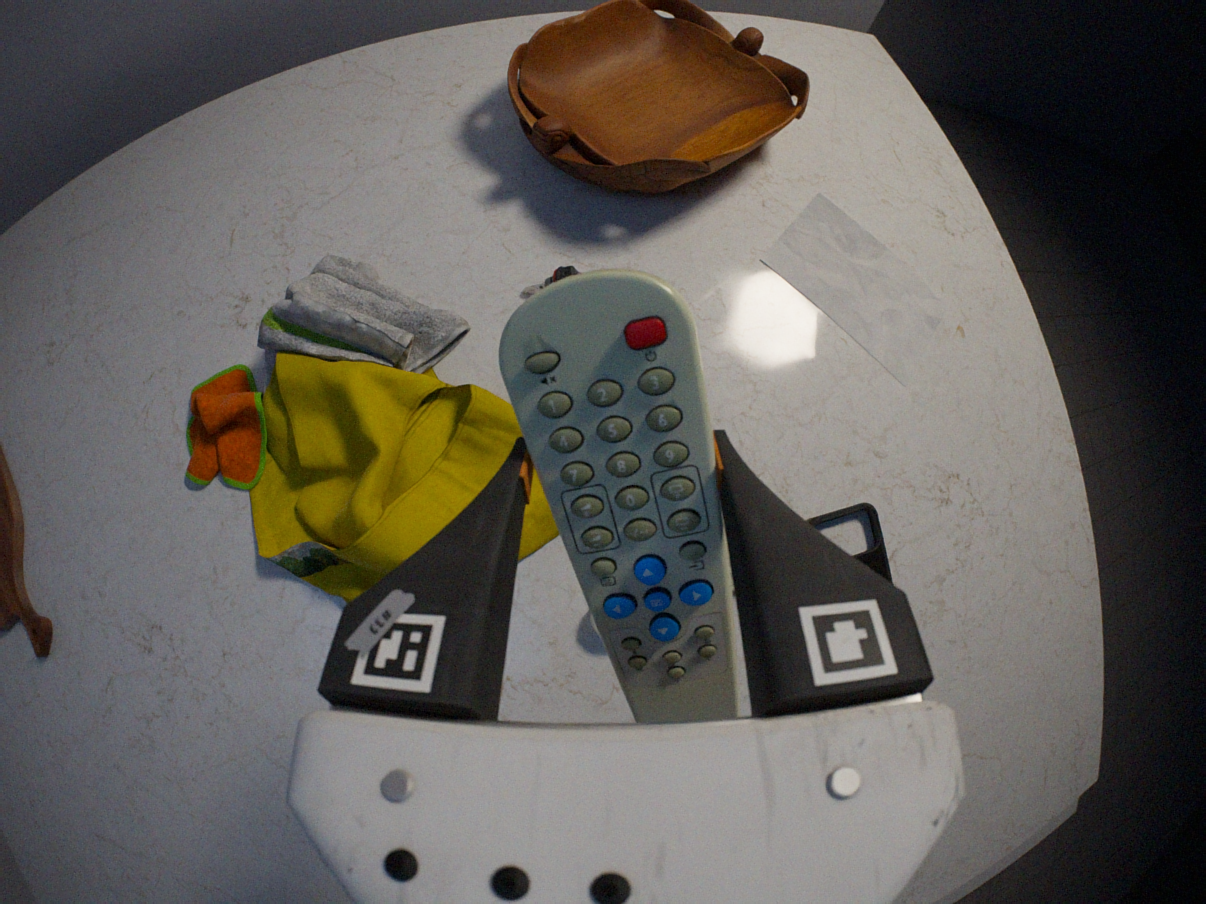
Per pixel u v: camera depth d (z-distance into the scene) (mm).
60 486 415
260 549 420
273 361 437
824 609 102
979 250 565
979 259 561
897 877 56
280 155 517
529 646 435
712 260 520
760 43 512
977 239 569
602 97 541
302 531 434
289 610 423
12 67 278
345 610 109
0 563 361
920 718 75
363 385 413
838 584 107
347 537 403
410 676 96
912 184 575
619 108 540
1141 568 1351
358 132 528
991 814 420
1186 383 1593
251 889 350
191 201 498
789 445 487
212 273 480
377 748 78
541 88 510
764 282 519
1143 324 1610
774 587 108
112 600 400
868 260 538
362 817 68
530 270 502
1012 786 428
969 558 479
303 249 492
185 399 451
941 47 1376
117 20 380
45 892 257
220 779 377
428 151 526
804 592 106
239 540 430
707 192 538
